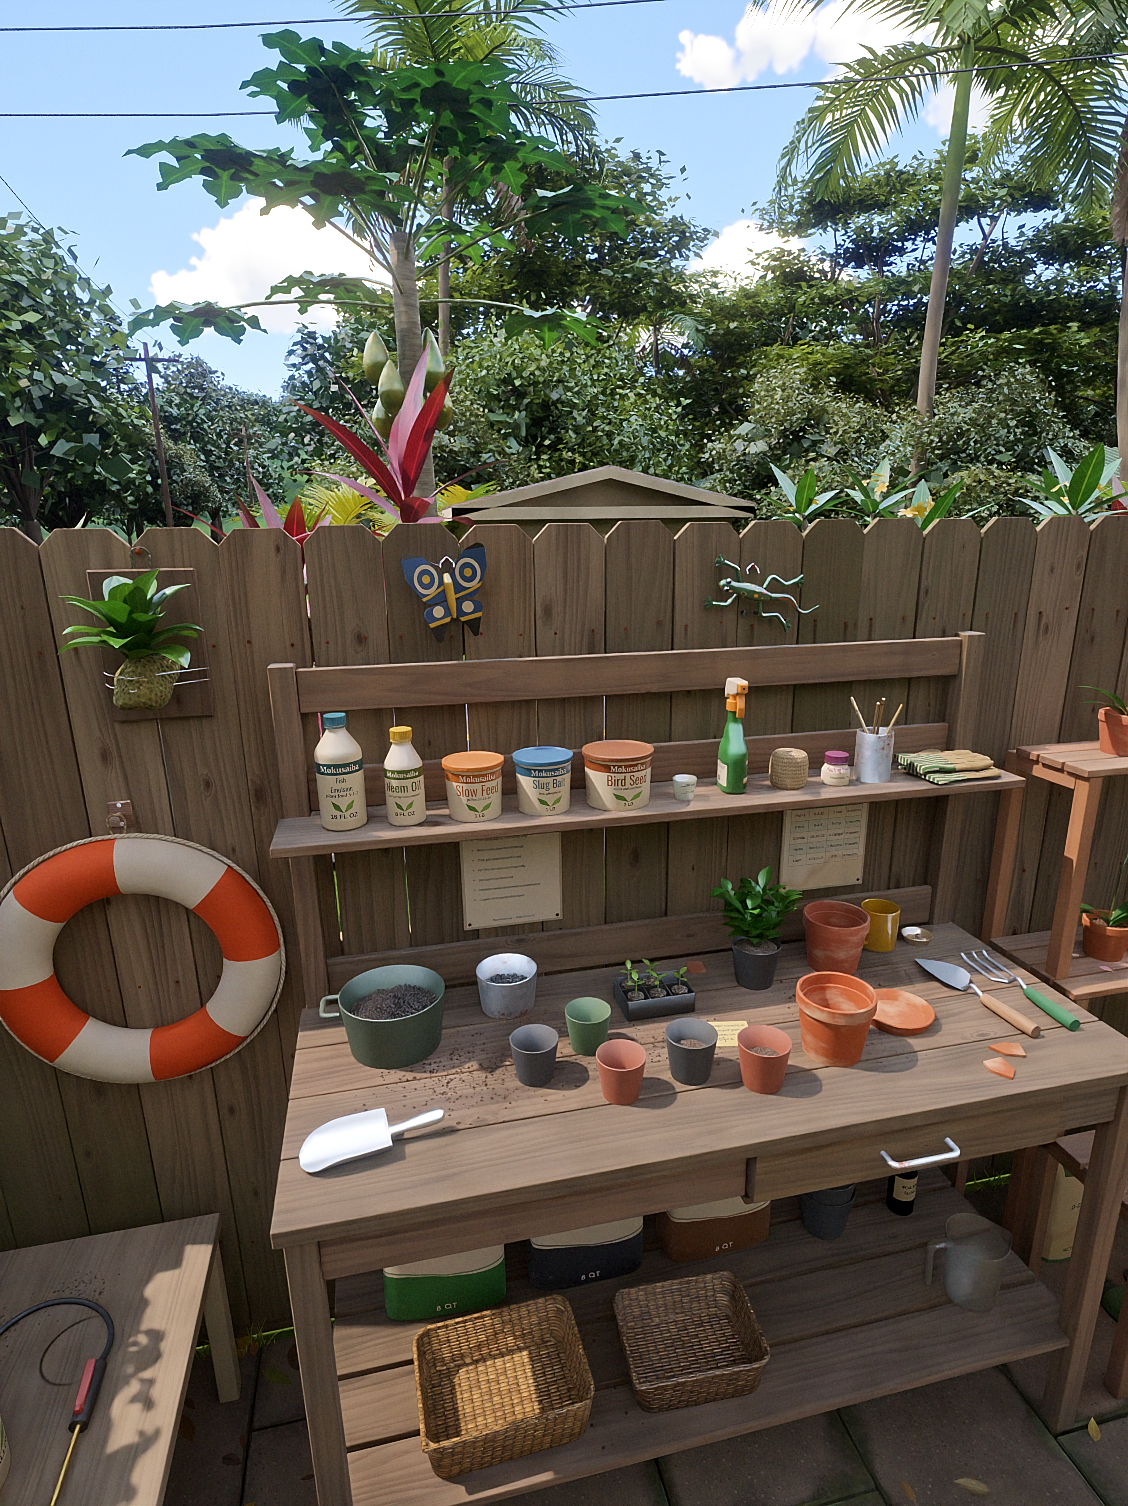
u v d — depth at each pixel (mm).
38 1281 1525
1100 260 32425
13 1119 1611
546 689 1570
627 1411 1487
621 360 22500
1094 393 37084
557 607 1585
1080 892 1747
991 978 1681
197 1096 1684
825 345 35749
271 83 2380
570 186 2456
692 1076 1368
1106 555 1836
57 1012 1504
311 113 2491
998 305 28666
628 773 1495
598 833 1734
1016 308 28549
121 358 32493
